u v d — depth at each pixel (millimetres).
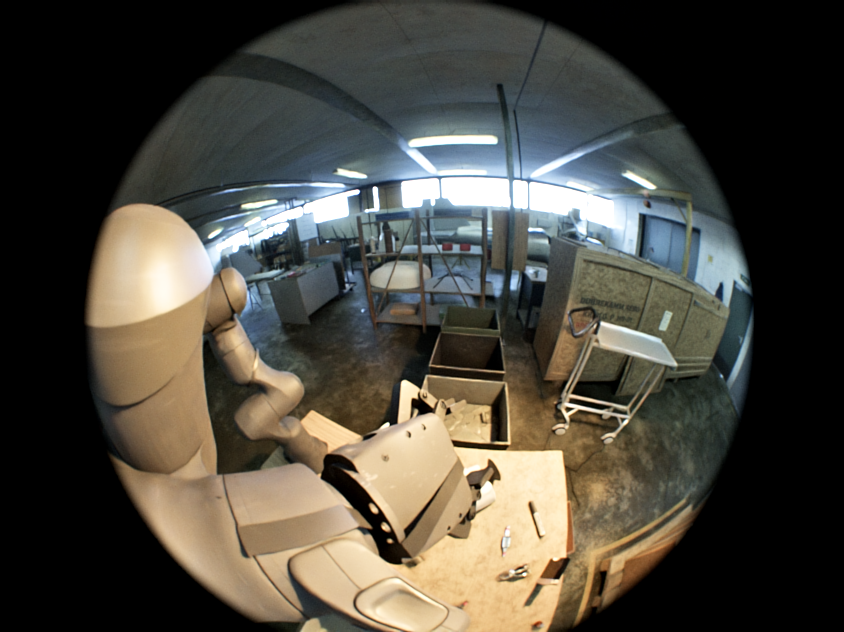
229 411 1662
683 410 871
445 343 1778
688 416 754
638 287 1101
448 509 112
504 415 1062
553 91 767
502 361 1385
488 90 1123
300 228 7142
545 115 1365
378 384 2113
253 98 549
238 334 379
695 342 904
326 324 3347
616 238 5324
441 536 95
